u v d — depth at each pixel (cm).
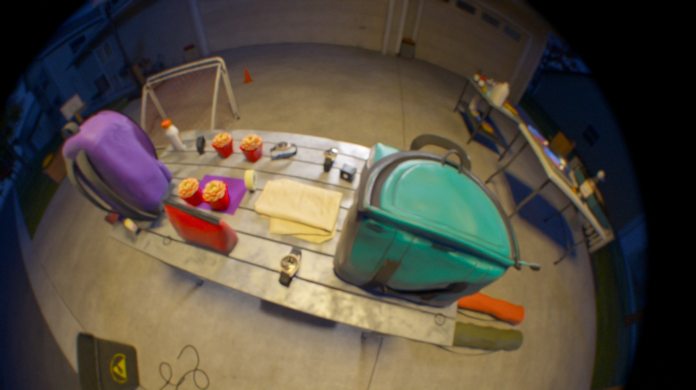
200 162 60.6
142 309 108.0
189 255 48.1
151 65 352.3
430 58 293.1
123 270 118.2
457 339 86.8
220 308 108.7
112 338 99.6
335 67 235.1
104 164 27.2
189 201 49.9
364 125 164.8
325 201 49.8
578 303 90.6
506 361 87.7
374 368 96.2
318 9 226.1
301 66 237.9
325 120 167.5
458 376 89.3
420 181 24.9
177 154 63.8
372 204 23.5
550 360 78.9
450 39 212.4
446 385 88.3
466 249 22.8
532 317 95.8
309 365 97.5
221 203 48.8
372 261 30.6
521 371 82.4
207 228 40.1
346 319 42.0
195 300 110.3
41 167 310.4
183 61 367.6
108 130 24.2
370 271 32.7
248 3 212.1
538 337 89.1
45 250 133.1
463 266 24.5
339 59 257.3
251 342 102.1
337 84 203.8
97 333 100.0
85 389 55.1
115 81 377.8
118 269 118.7
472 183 25.1
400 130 163.7
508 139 183.3
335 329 103.8
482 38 156.1
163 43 283.1
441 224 22.5
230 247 46.0
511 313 87.9
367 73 226.9
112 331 101.5
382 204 23.7
